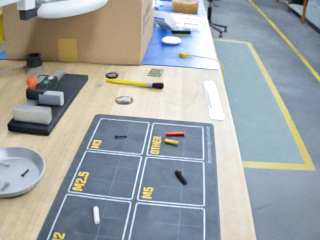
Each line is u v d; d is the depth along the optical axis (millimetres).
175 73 834
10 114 633
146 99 709
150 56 923
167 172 506
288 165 1824
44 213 423
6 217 408
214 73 847
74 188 464
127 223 415
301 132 2137
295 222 1453
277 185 1681
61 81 726
